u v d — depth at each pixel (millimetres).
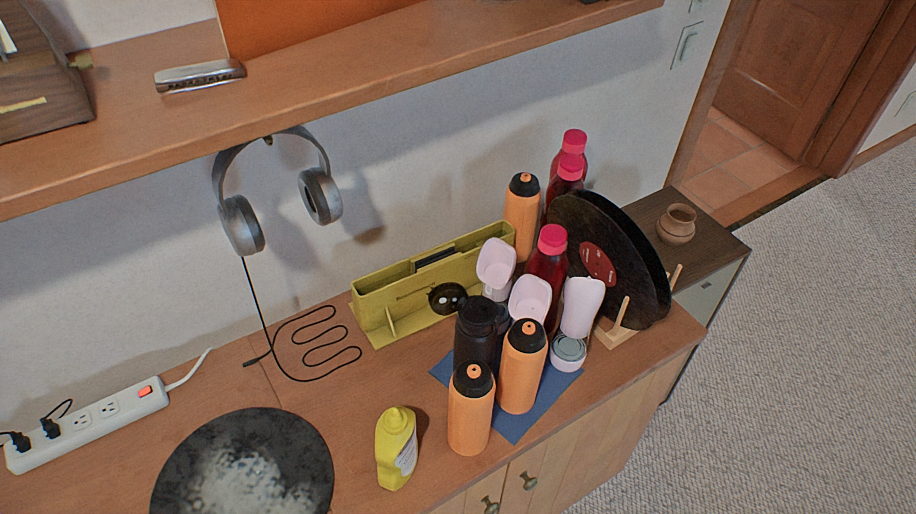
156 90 725
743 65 2956
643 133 1688
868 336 2231
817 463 1904
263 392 1163
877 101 2527
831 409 2030
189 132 687
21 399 1117
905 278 2422
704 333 1274
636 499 1819
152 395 1116
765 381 2097
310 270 1314
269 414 1126
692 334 1271
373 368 1202
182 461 1064
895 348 2198
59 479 1045
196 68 737
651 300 1081
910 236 2580
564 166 1220
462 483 1054
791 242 2543
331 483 1043
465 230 1528
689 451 1922
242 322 1303
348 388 1172
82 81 751
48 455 1051
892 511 1809
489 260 1168
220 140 699
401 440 945
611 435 1447
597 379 1195
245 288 1244
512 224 1306
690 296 1454
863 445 1947
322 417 1130
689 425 1982
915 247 2537
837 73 2575
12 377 1075
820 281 2403
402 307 1246
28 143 669
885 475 1882
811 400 2051
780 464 1900
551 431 1130
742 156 2920
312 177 899
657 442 1940
